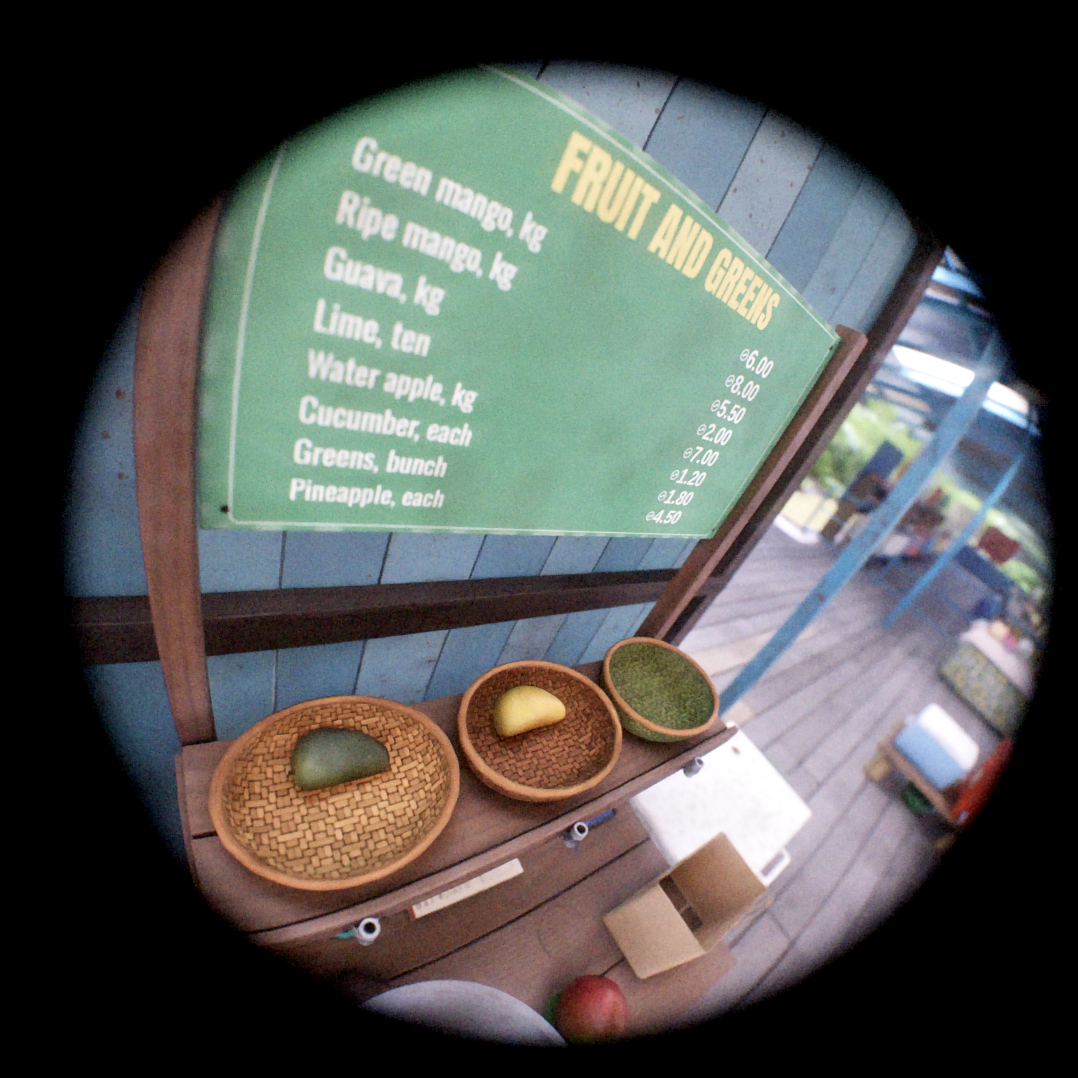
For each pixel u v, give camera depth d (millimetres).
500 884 702
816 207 588
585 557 866
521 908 681
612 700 630
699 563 762
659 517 610
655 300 378
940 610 7486
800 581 5214
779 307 463
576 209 292
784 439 643
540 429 406
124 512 387
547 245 300
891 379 5343
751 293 429
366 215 234
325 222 225
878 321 863
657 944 614
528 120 238
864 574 6994
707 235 358
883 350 881
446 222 258
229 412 262
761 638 3564
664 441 510
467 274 287
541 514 481
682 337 422
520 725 532
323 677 696
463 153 236
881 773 2513
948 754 2266
